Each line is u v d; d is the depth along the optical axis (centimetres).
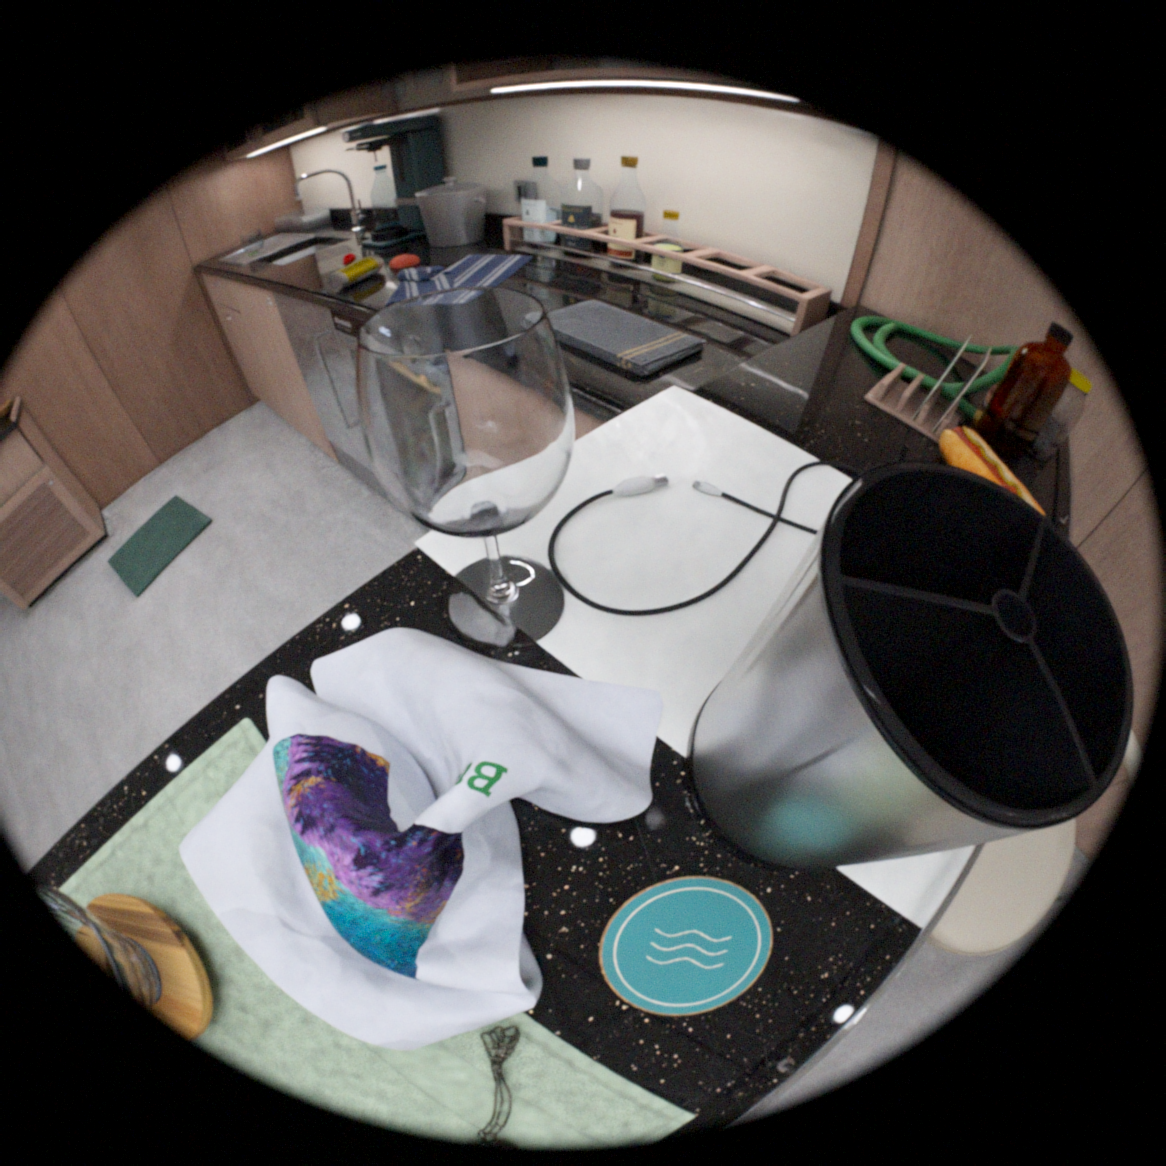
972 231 43.3
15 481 120.9
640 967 22.1
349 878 18.2
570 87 60.3
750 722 19.1
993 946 36.4
